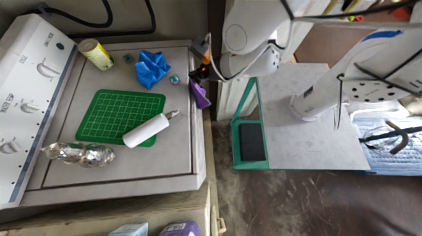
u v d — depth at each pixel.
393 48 0.206
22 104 0.450
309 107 0.466
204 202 0.477
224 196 1.214
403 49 0.197
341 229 1.127
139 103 0.543
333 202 1.200
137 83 0.582
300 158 0.466
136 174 0.445
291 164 0.458
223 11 0.586
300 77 0.597
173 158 0.465
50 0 0.545
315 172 1.294
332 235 1.111
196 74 0.455
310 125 0.512
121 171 0.448
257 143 1.148
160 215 0.403
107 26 0.603
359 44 0.307
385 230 1.126
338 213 1.169
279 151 0.474
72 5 0.567
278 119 0.520
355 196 1.219
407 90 0.221
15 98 0.440
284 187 1.244
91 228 0.390
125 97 0.553
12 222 0.457
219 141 1.404
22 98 0.454
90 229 0.390
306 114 0.498
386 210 1.179
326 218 1.155
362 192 1.231
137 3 0.581
